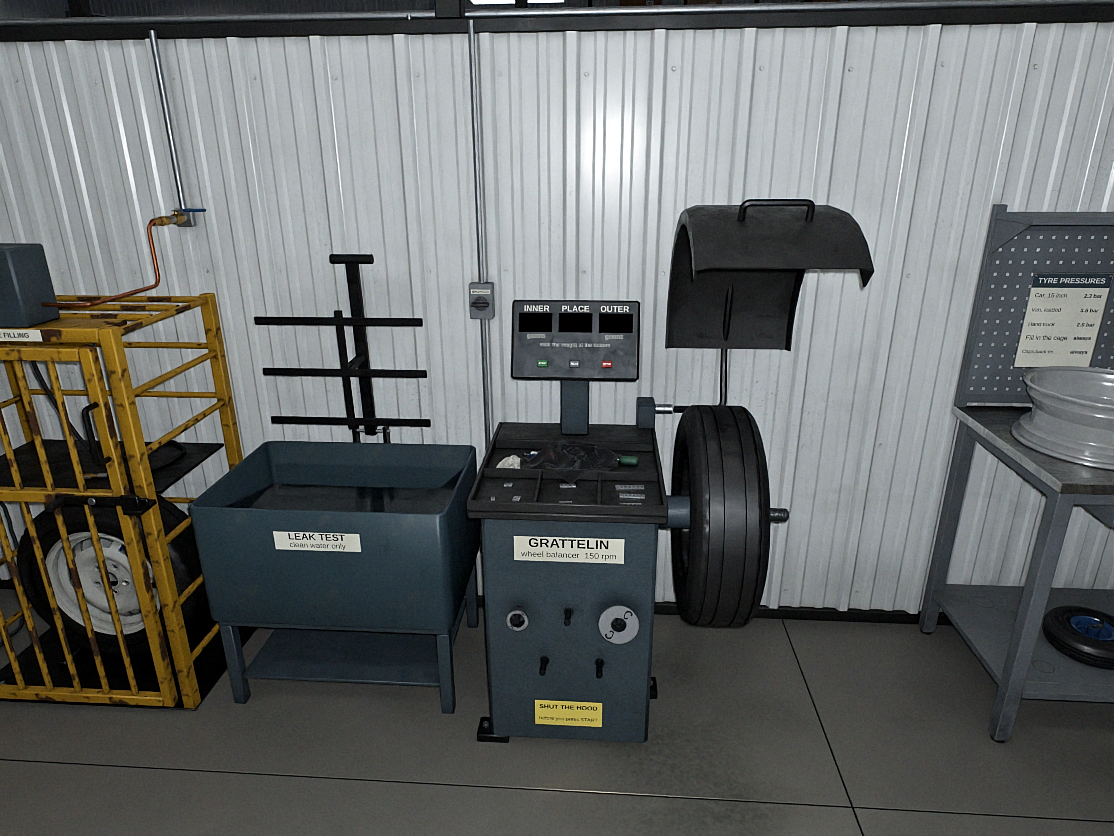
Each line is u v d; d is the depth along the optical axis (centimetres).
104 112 231.9
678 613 279.3
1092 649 218.0
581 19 211.0
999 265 223.0
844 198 224.3
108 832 191.0
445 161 229.5
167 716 230.6
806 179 223.6
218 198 238.8
